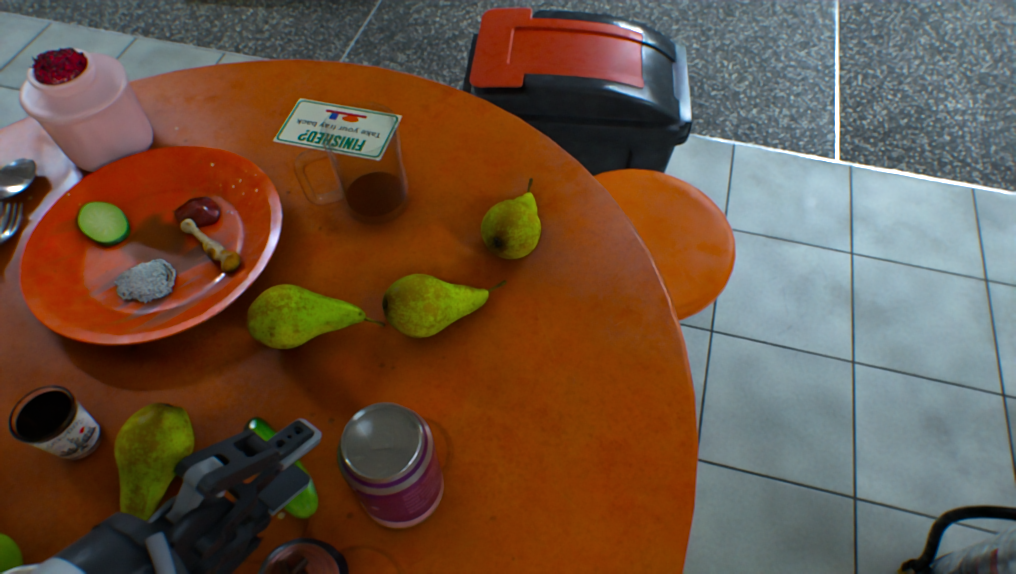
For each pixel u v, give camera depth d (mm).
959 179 1766
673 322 651
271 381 616
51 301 641
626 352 632
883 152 1821
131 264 682
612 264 689
